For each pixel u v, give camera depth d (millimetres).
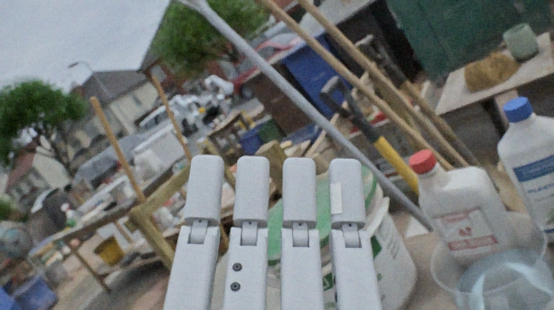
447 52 3634
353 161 174
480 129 2177
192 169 172
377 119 2549
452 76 2561
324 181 706
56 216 8408
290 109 5198
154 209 1962
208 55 15277
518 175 508
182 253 149
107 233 5348
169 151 5327
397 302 587
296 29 1375
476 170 552
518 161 499
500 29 3343
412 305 594
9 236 5457
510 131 507
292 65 4838
